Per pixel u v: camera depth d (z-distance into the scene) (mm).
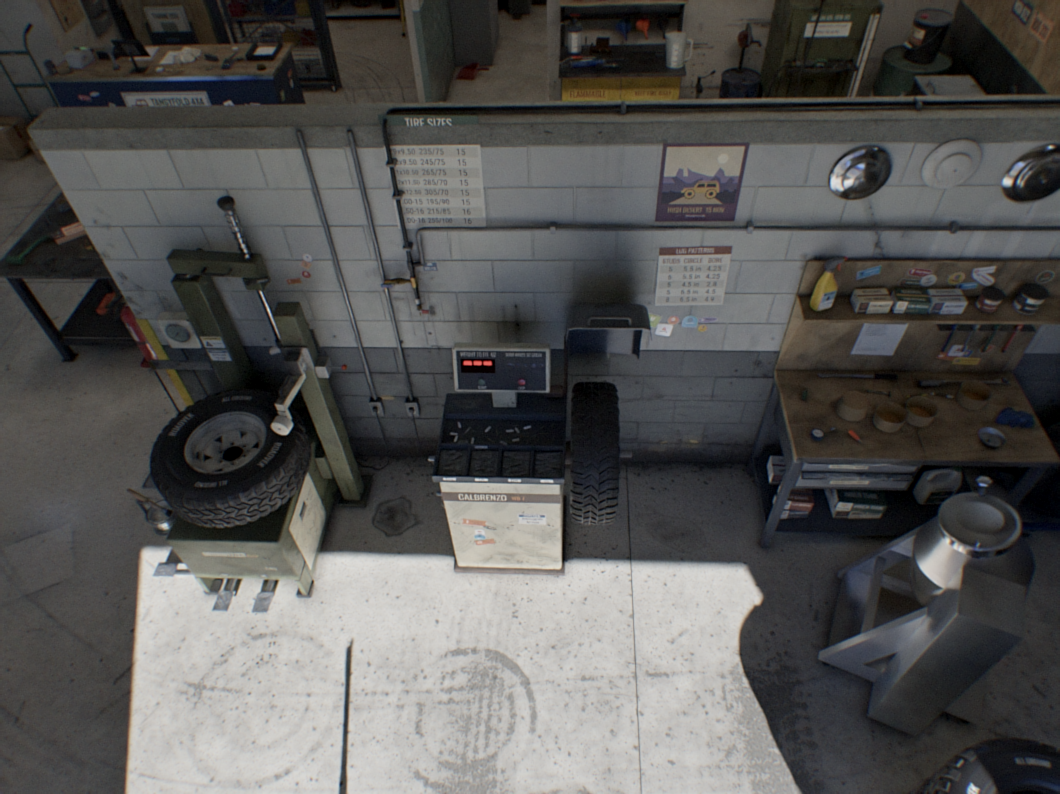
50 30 7148
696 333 3841
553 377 4151
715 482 4558
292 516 3863
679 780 3421
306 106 3210
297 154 3193
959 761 2586
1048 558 4117
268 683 3810
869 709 3545
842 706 3618
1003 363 3828
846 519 4133
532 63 8808
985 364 3840
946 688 3088
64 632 4049
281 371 4243
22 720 3730
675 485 4555
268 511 3689
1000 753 2591
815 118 2959
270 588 4026
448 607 4059
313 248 3566
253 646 3950
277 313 3427
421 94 7419
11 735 3682
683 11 6622
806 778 3406
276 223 3470
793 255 3444
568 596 4076
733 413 4292
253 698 3760
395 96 8355
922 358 3833
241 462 3770
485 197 3304
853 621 3808
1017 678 3677
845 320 3436
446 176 3231
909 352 3807
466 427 3745
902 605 3857
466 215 3376
